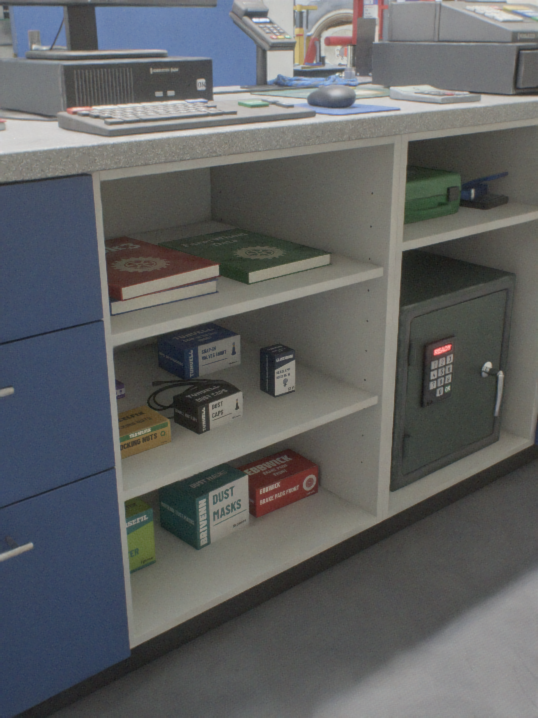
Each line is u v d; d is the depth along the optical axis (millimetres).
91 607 1372
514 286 2012
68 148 1116
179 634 1605
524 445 2161
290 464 1913
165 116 1263
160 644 1580
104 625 1401
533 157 1970
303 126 1362
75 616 1356
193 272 1457
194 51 3252
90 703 1483
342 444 1868
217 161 1311
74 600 1346
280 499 1864
